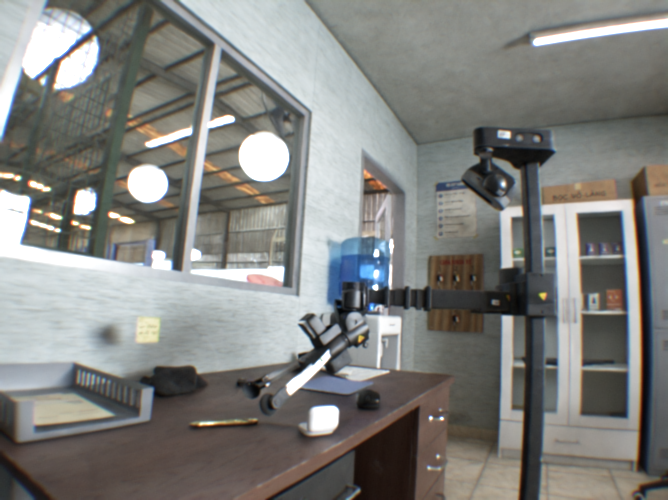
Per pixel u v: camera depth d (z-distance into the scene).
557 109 2.758
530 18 1.882
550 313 0.807
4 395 0.491
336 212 2.132
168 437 0.599
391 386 1.213
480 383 2.982
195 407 0.808
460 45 2.173
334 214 2.111
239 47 1.453
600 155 2.808
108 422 0.598
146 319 0.890
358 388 1.138
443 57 2.301
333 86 2.149
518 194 3.080
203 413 0.767
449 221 3.323
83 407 0.676
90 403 0.710
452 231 3.296
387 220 3.227
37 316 0.801
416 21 2.005
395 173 3.019
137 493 0.394
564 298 2.414
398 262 3.132
